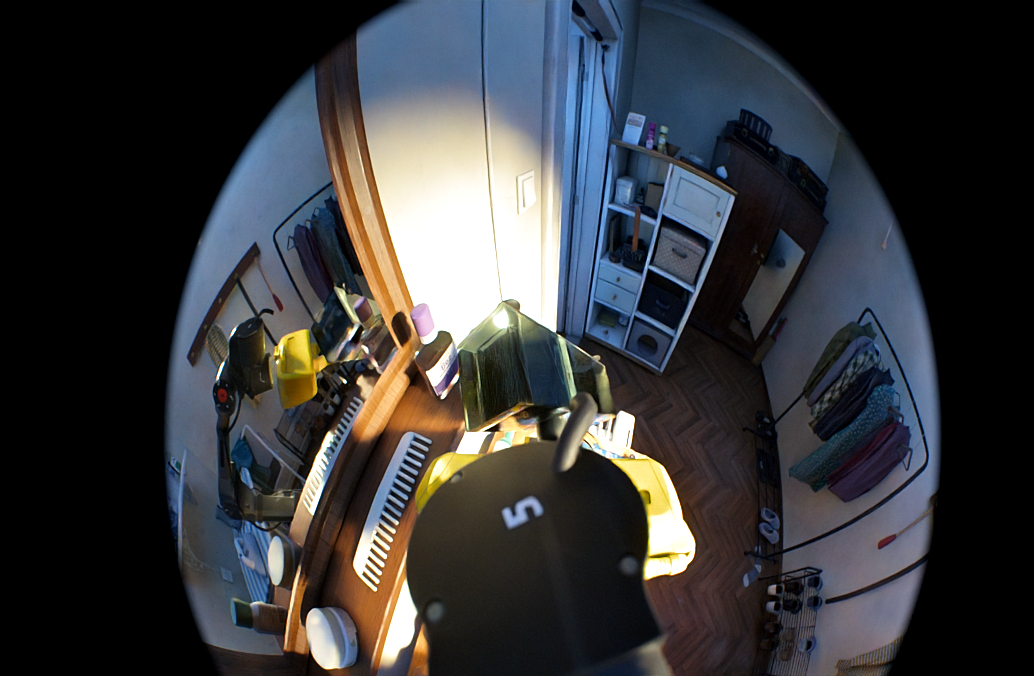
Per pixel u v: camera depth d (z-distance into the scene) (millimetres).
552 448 72
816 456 839
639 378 1948
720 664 1014
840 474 592
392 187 156
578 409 67
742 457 1673
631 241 1464
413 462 243
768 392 1976
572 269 1625
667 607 1229
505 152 299
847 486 589
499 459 71
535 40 135
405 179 166
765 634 1040
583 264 1562
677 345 2168
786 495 1424
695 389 1942
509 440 625
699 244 1080
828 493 904
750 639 1052
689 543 138
